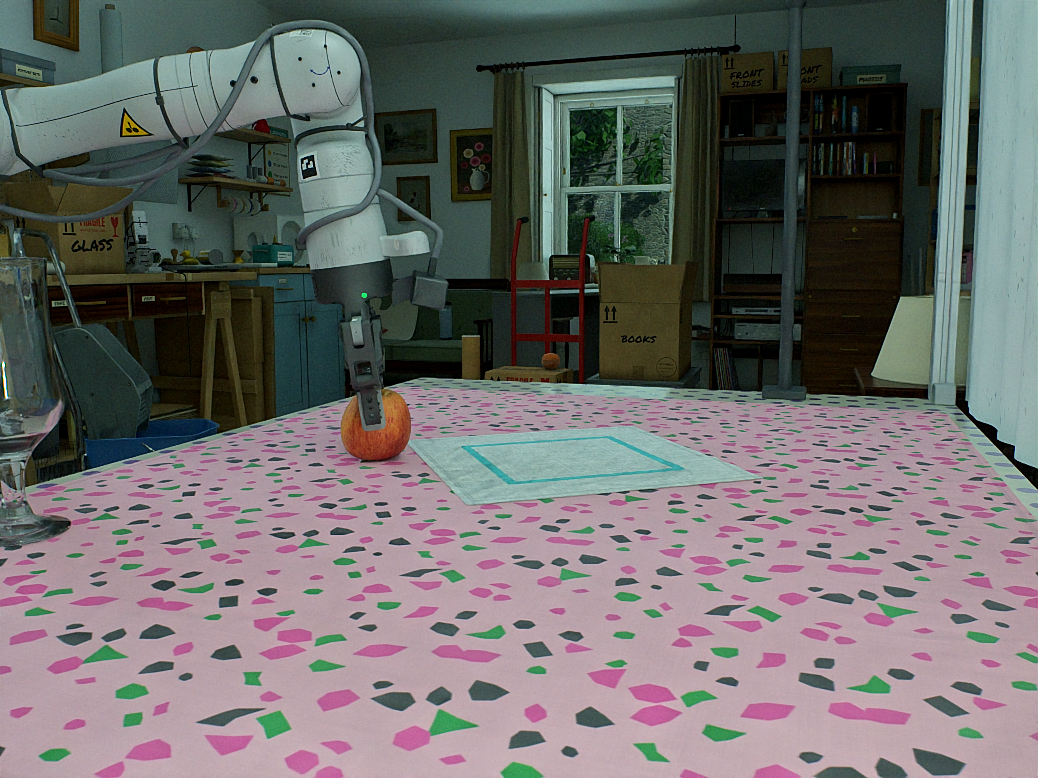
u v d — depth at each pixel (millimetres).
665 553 553
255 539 584
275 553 555
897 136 4969
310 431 974
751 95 5150
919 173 5151
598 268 3580
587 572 520
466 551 559
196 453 859
